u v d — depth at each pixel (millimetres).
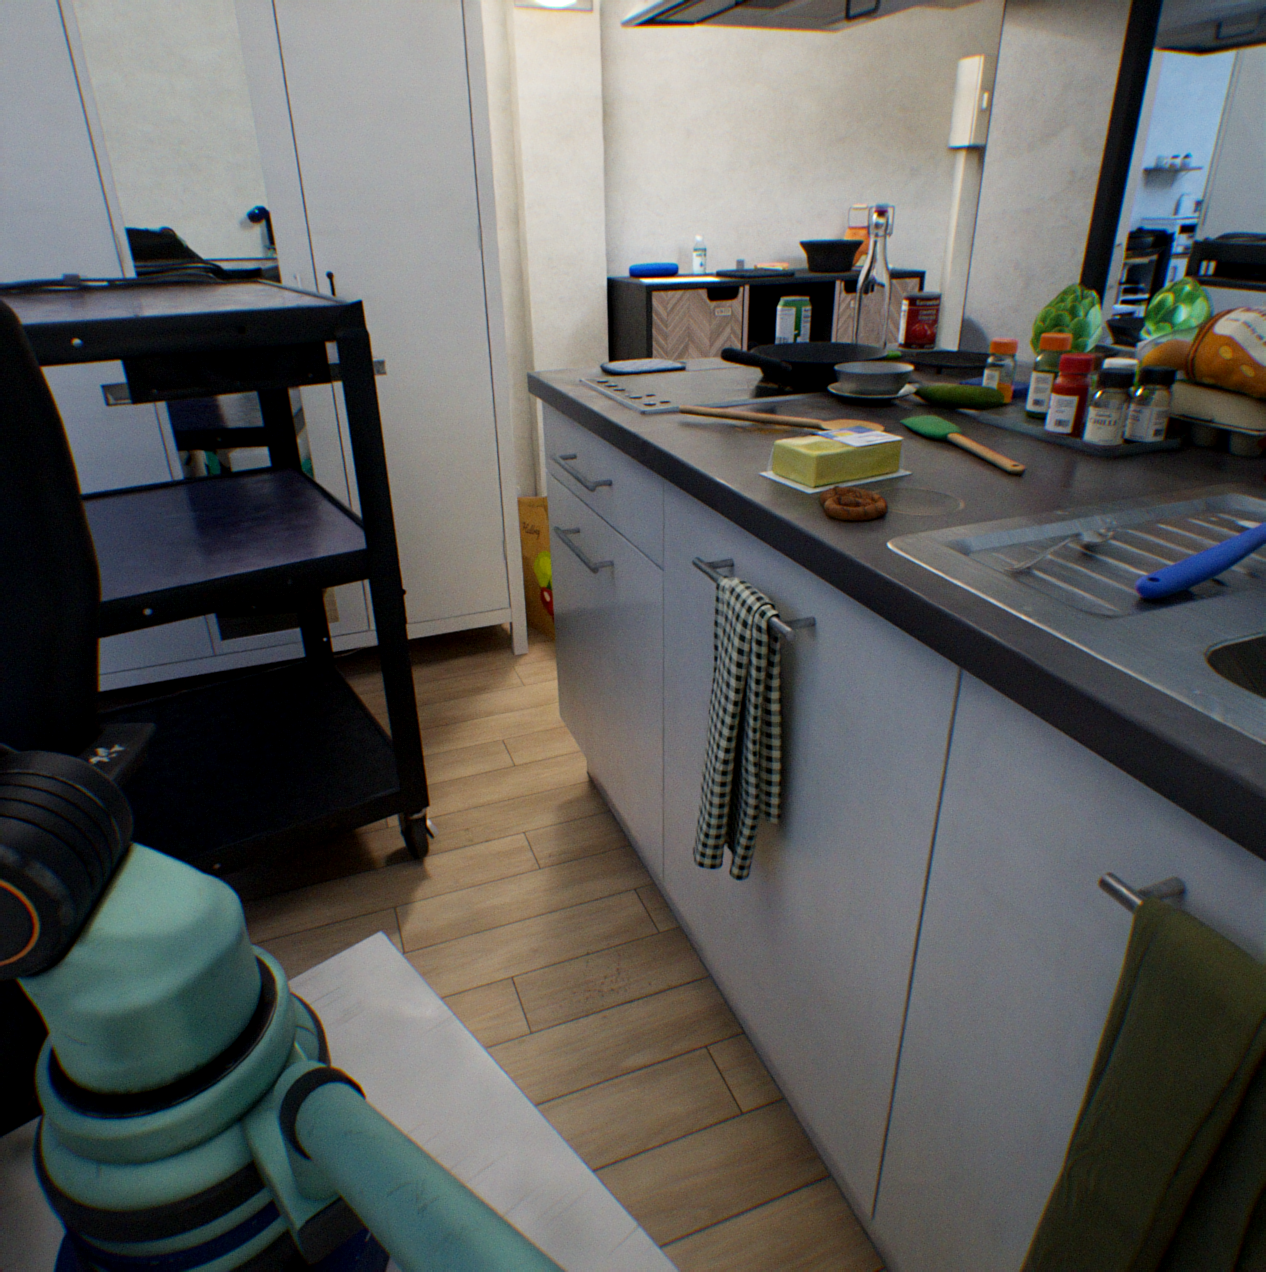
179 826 1608
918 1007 841
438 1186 256
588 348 2841
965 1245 834
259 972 475
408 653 1591
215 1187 417
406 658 1592
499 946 1597
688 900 1403
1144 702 550
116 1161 405
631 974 1533
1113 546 815
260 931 1641
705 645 1171
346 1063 647
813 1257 1116
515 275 2751
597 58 2524
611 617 1531
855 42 2843
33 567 904
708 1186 1200
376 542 1483
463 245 2145
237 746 1846
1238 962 471
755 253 2999
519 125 2524
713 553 1100
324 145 1964
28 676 898
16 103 1753
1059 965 656
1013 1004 712
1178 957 494
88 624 922
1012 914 695
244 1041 435
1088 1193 558
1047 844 647
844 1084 1009
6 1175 576
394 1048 658
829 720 906
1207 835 523
